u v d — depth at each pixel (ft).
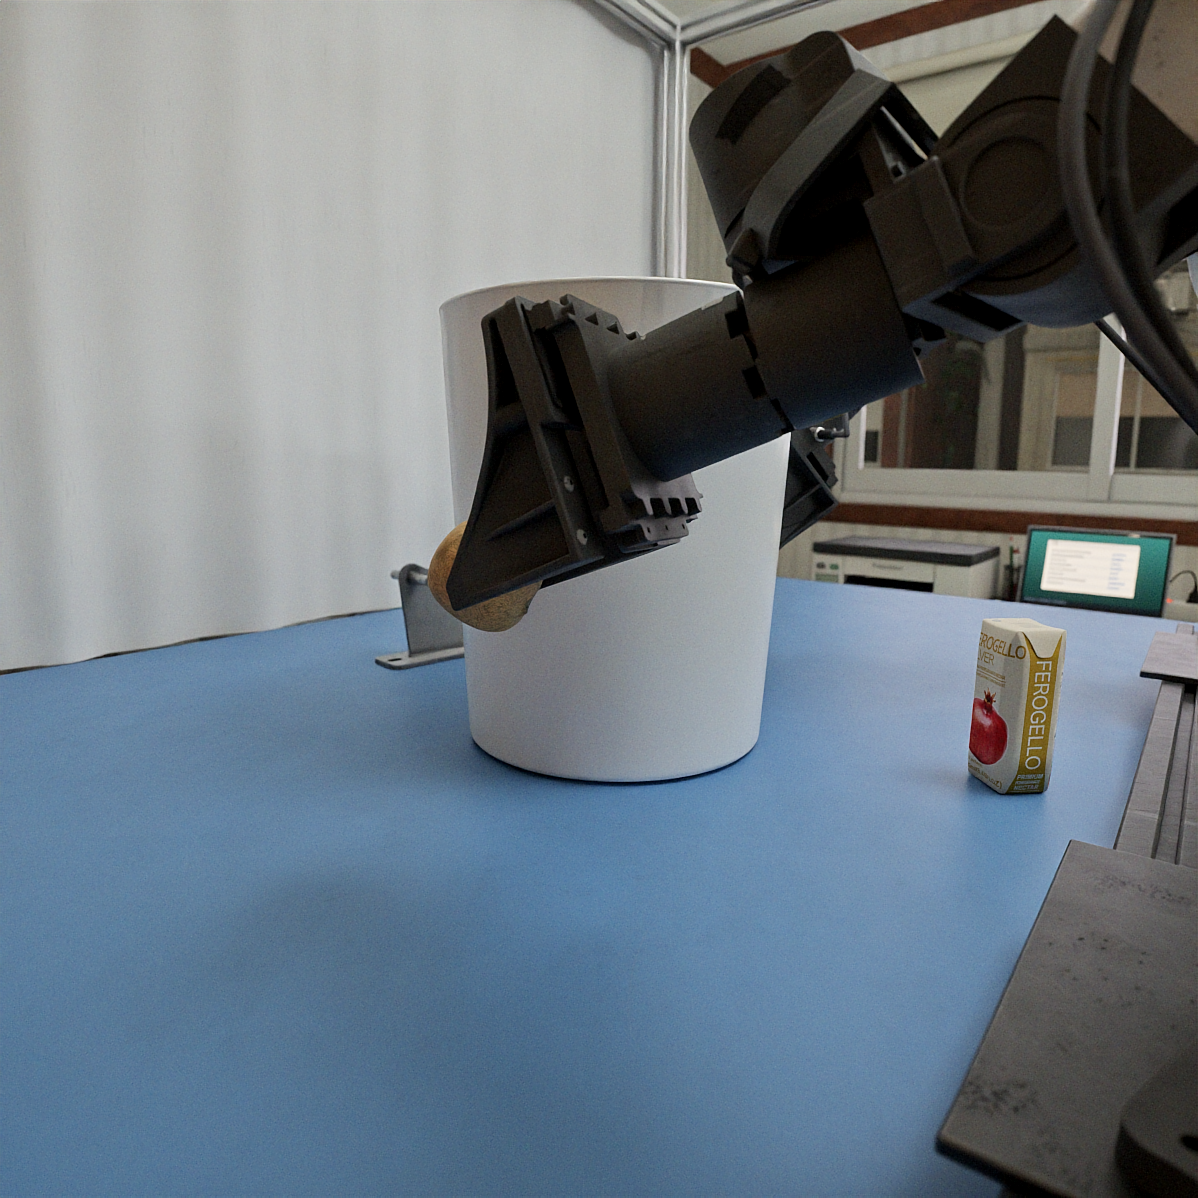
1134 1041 0.693
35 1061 0.848
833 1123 0.794
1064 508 6.984
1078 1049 0.686
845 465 8.268
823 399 0.911
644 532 0.992
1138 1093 0.591
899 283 0.757
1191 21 0.595
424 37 3.419
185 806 1.519
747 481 1.604
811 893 1.242
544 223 4.110
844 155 0.828
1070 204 0.541
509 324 0.962
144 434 2.701
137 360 2.655
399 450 3.547
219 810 1.506
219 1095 0.816
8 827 1.405
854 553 6.611
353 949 1.083
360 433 3.402
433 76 3.475
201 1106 0.800
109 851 1.333
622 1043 0.912
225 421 2.916
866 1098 0.827
